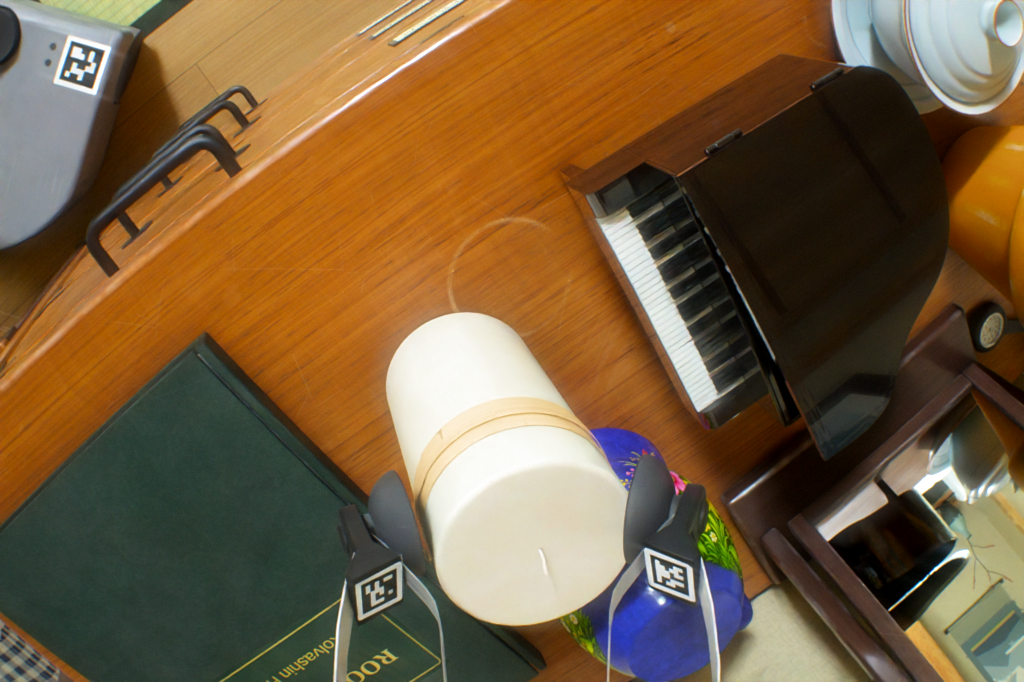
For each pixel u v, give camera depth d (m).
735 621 0.363
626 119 0.379
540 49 0.355
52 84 0.786
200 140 0.409
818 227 0.305
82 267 0.670
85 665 0.400
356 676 0.452
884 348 0.320
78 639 0.392
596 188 0.325
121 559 0.380
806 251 0.306
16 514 0.367
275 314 0.371
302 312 0.374
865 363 0.320
